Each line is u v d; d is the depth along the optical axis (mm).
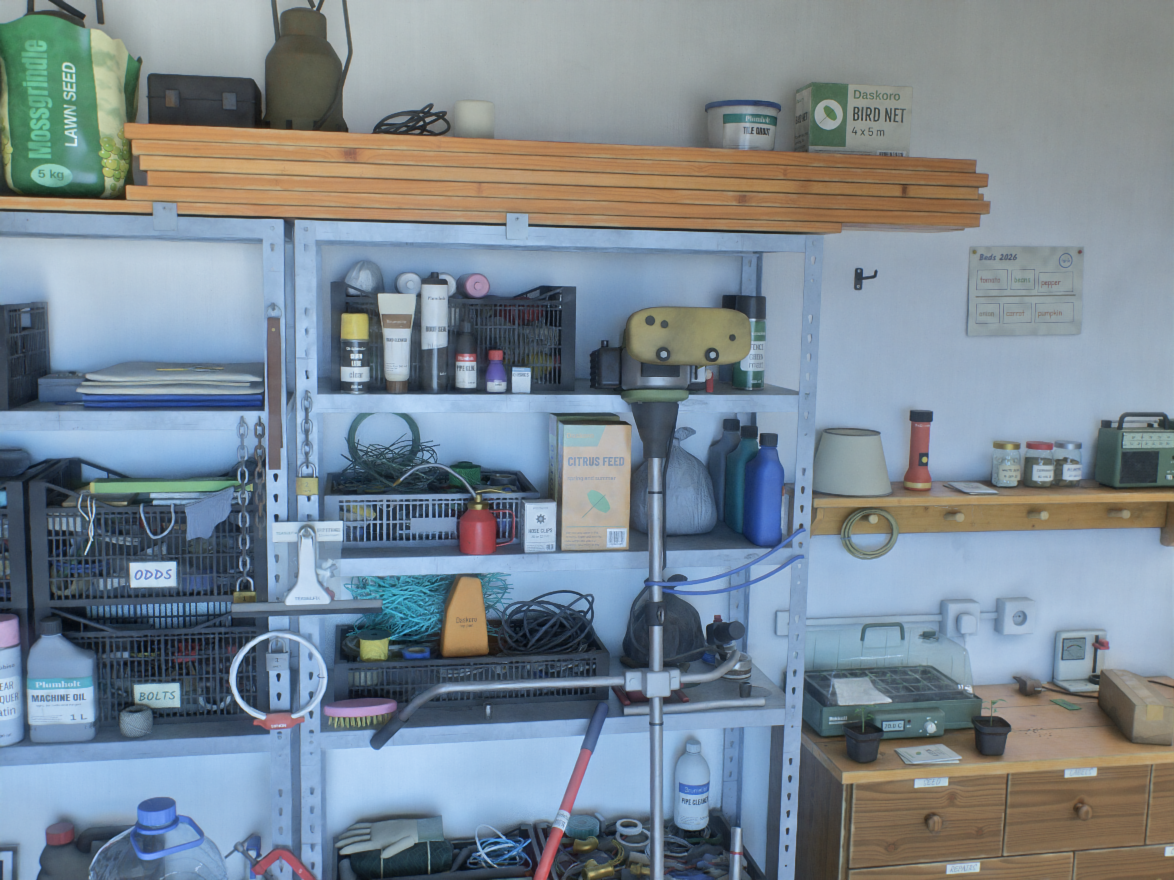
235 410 2138
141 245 2432
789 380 2739
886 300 2758
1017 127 2763
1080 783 2504
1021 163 2777
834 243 2716
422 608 2524
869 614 2856
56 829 2437
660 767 2177
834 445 2626
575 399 2242
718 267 2671
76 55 2024
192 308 2467
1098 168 2816
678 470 2455
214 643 2413
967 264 2785
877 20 2666
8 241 2383
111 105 2065
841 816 2430
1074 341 2864
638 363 2148
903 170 2301
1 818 2530
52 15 2055
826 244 2712
